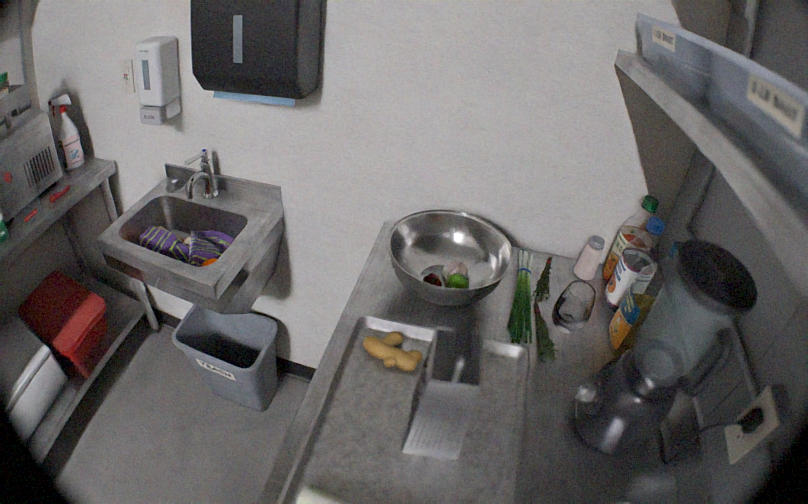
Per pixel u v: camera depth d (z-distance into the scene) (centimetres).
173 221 115.1
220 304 88.8
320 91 95.7
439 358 58.0
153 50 87.4
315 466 52.3
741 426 35.4
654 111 80.6
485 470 54.2
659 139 83.5
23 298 120.7
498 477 53.0
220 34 78.7
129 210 101.9
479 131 93.1
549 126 88.8
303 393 155.7
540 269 98.0
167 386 143.3
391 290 87.9
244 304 107.3
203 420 134.5
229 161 112.0
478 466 54.8
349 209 111.7
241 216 107.9
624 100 81.4
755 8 49.9
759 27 51.4
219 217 110.0
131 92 106.0
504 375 70.8
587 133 87.5
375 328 78.0
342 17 85.3
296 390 156.3
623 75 78.6
